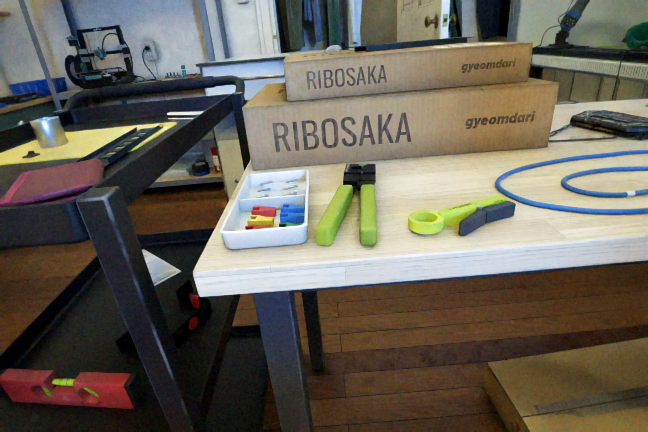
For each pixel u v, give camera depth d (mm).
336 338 1257
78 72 2274
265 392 933
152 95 2741
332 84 541
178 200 2528
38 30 2519
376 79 543
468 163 536
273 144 564
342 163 581
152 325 335
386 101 540
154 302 341
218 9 2481
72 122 843
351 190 435
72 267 1821
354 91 548
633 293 1328
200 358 619
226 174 1536
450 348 1176
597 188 425
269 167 581
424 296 1418
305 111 543
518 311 1300
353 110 544
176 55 2623
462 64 542
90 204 279
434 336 1228
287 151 570
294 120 549
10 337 1377
